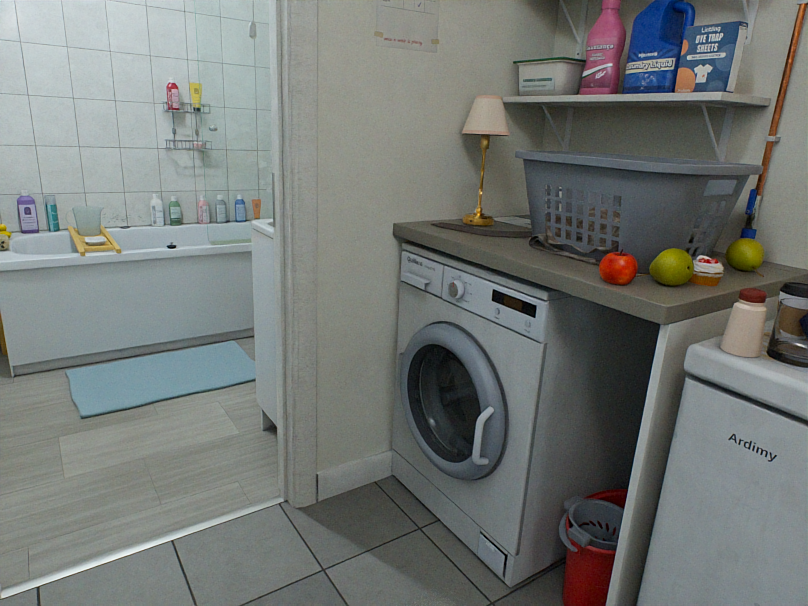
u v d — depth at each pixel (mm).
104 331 2723
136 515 1729
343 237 1633
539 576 1570
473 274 1466
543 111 1937
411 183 1714
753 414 911
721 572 990
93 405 2332
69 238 3063
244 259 3016
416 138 1680
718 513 981
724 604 993
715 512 985
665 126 1596
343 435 1836
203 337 3036
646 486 1144
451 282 1510
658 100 1367
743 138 1430
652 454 1121
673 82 1404
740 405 926
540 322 1284
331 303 1672
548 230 1402
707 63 1296
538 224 1438
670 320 1017
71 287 2592
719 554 989
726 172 1120
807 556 871
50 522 1684
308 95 1441
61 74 2913
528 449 1380
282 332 1652
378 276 1740
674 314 1019
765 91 1376
